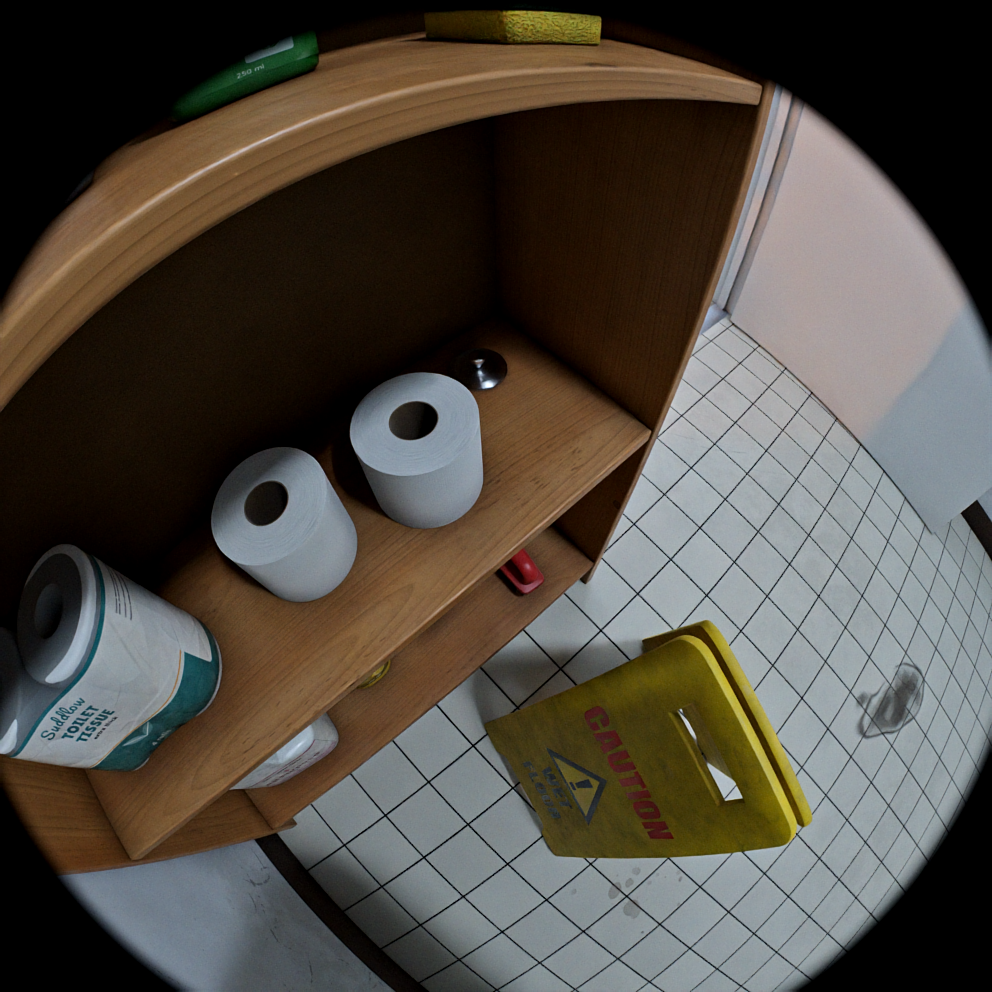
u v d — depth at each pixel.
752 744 0.299
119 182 0.086
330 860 0.777
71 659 0.226
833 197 0.704
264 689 0.415
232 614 0.445
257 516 0.405
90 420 0.294
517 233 0.451
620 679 0.435
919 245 0.578
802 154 0.680
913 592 0.942
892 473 1.059
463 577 0.455
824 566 0.987
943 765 0.738
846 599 0.951
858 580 0.967
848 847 0.708
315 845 0.789
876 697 0.848
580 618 0.965
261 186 0.087
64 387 0.253
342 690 0.416
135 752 0.348
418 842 0.797
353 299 0.425
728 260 1.183
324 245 0.352
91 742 0.284
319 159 0.091
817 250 0.865
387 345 0.508
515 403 0.533
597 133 0.280
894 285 0.722
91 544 0.372
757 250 1.036
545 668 0.929
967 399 0.690
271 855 0.704
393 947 0.699
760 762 0.293
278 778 0.677
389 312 0.471
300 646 0.432
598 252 0.391
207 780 0.377
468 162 0.369
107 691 0.268
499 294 0.560
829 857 0.707
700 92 0.139
